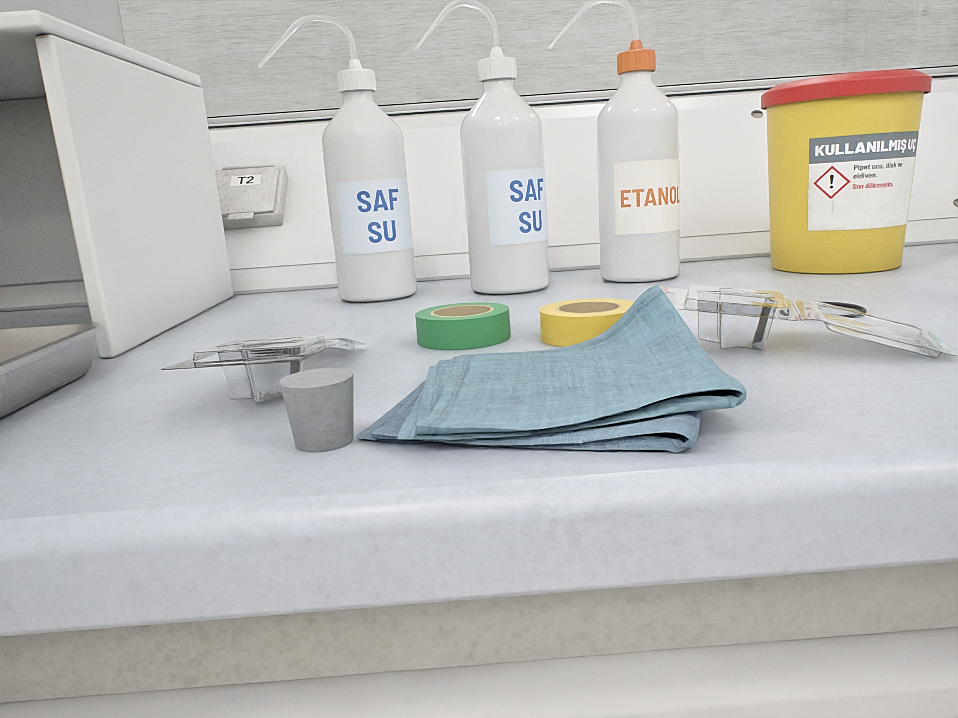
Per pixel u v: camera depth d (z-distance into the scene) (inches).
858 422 11.05
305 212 32.56
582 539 9.59
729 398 10.56
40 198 28.20
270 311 25.38
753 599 11.81
